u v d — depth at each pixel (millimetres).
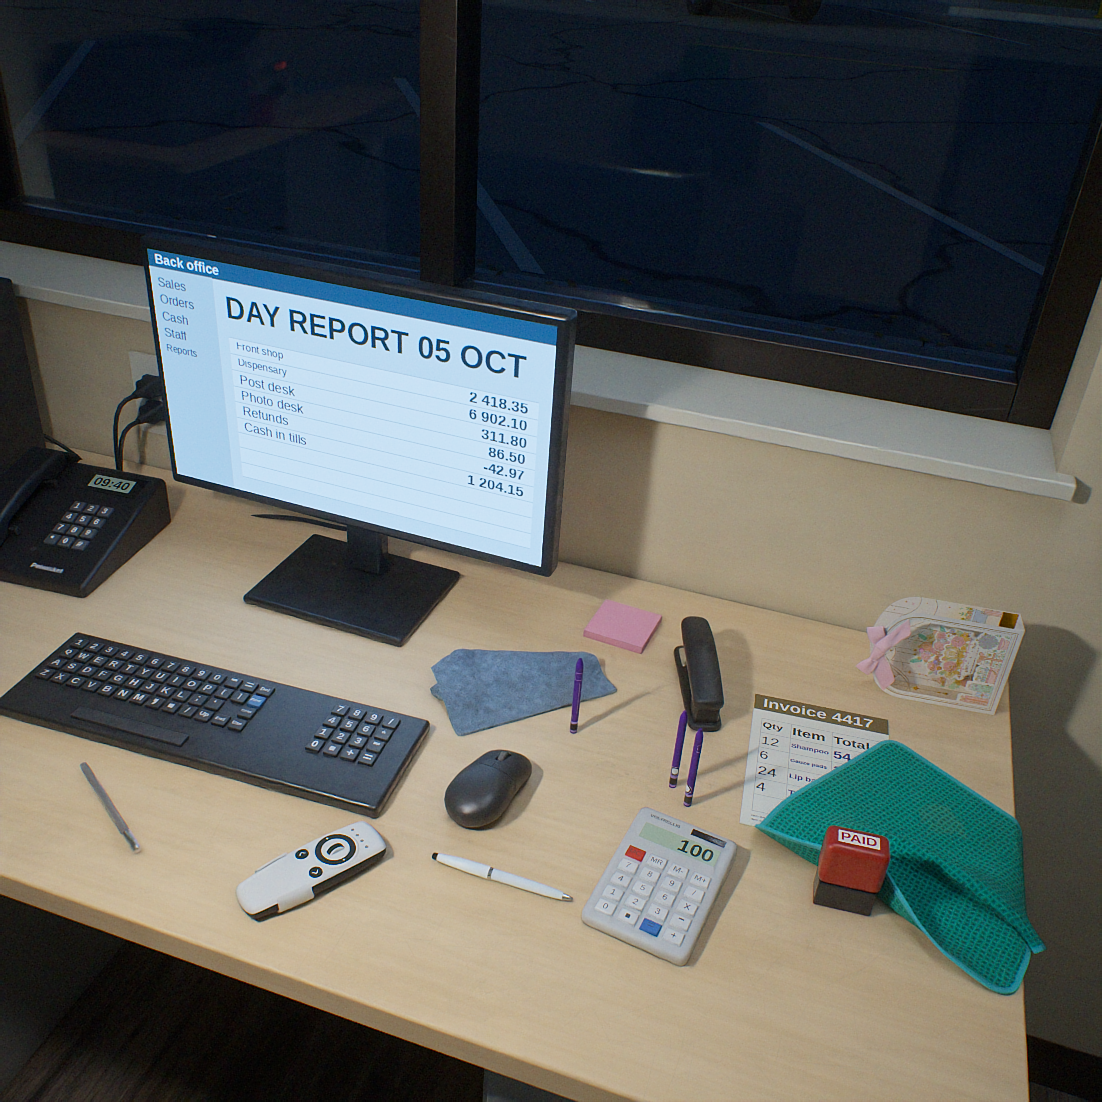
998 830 1079
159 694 1152
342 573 1384
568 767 1123
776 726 1196
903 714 1229
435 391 1181
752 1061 852
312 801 1060
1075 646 1286
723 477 1327
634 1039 863
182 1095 1558
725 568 1389
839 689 1261
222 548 1439
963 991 919
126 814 1031
